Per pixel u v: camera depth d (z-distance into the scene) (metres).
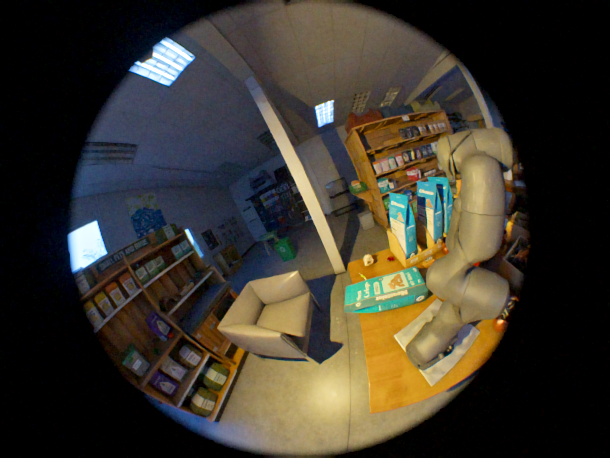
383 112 1.526
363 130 1.907
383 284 0.564
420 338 0.238
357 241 2.532
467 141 0.094
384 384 0.193
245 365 0.926
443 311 0.189
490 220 0.071
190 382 0.386
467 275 0.127
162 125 1.065
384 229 2.374
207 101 1.258
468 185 0.107
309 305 1.138
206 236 3.757
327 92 2.087
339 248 2.625
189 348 0.643
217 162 3.286
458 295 0.133
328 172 4.716
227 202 5.290
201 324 0.842
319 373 0.705
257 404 0.461
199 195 3.908
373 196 2.418
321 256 2.665
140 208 1.785
